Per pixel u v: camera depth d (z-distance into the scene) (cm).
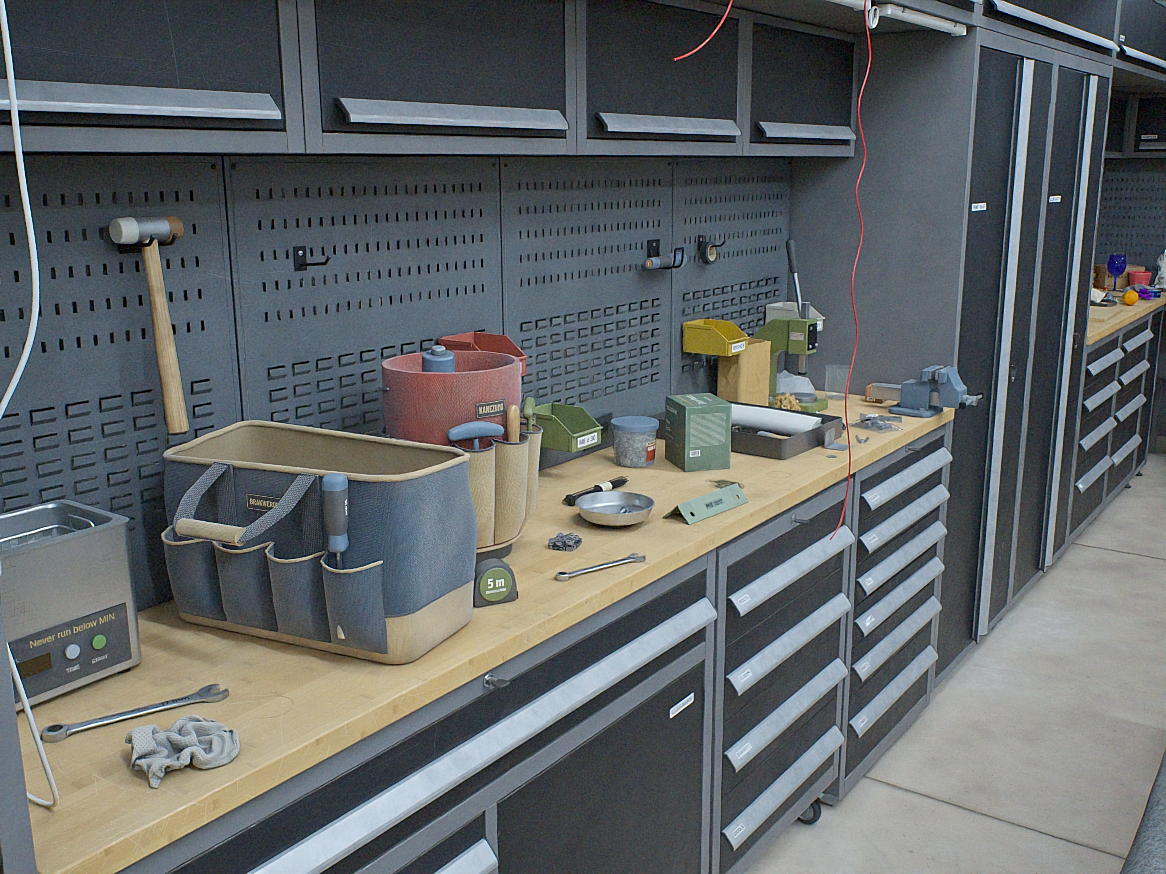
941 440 320.1
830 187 330.8
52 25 134.0
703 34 250.8
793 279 318.9
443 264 221.3
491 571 176.5
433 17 183.8
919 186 315.6
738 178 311.5
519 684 172.0
